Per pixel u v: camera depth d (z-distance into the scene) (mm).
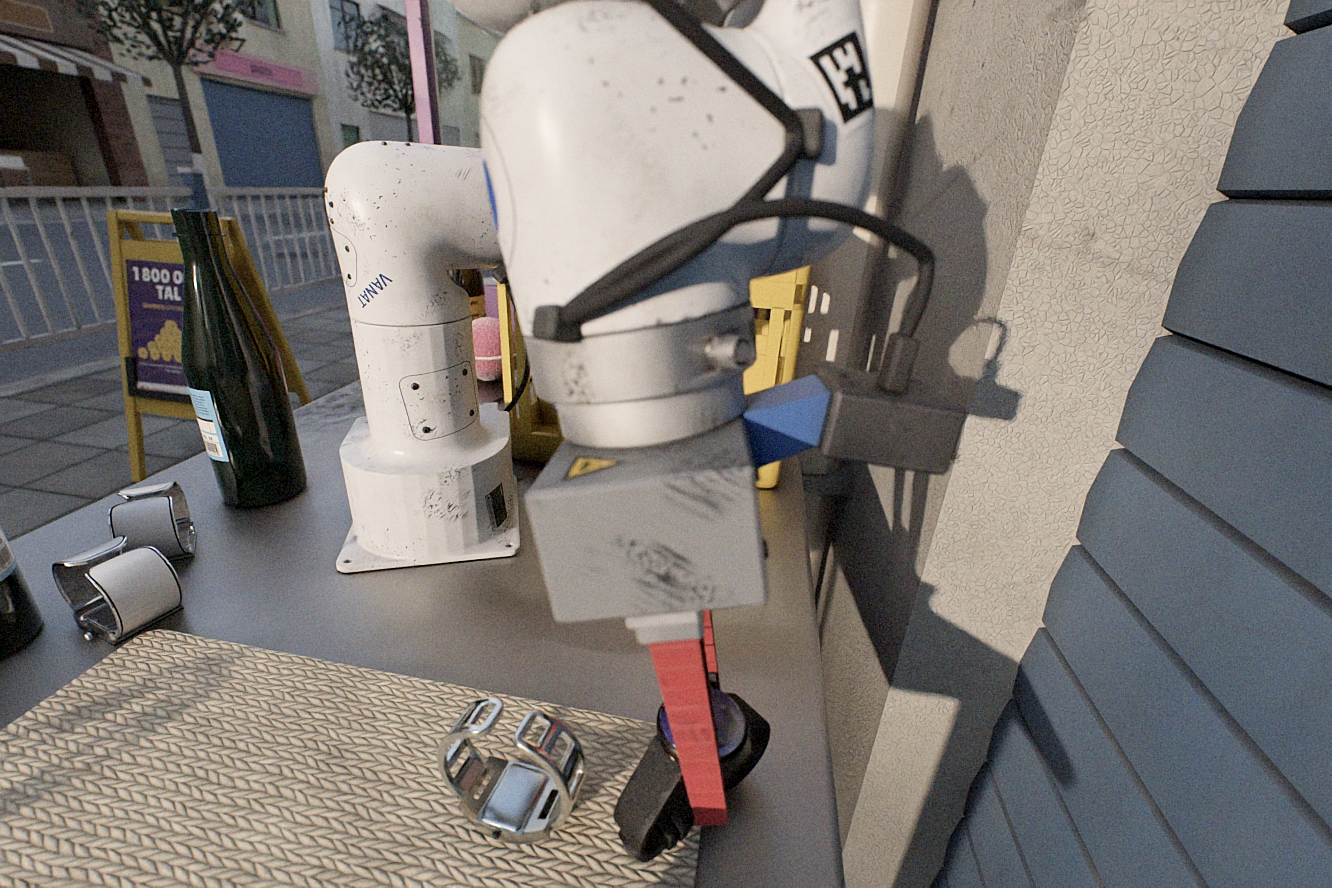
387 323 377
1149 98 346
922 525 514
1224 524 332
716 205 159
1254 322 318
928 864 641
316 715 306
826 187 169
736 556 158
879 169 698
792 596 421
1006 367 420
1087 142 360
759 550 157
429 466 413
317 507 496
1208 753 315
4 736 285
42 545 428
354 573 418
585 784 279
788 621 396
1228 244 341
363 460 416
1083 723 424
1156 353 393
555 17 144
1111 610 408
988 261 434
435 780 277
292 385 2091
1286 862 266
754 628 388
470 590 408
